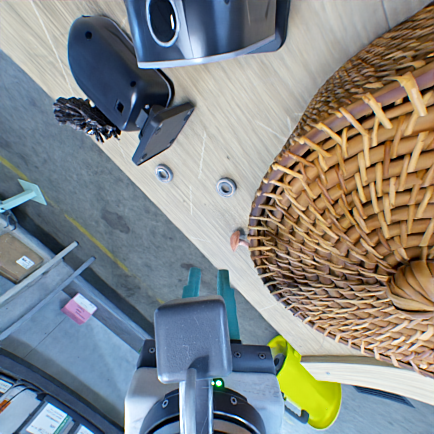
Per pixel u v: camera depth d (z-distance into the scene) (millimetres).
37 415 1925
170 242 1785
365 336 176
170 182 431
